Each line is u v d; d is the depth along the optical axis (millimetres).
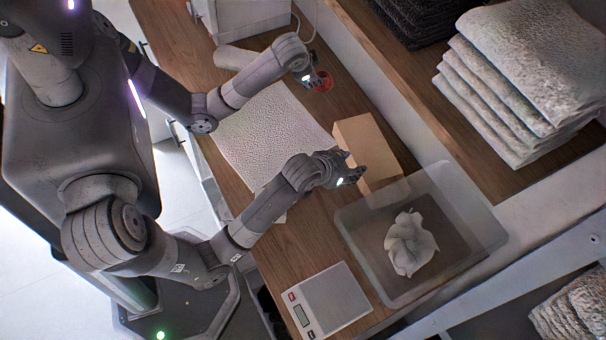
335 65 1387
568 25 579
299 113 1267
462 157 631
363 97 1324
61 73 595
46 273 1842
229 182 1132
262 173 1149
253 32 1401
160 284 1605
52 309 1767
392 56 717
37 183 599
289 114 1262
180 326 1532
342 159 940
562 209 816
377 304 993
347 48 1328
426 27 679
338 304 962
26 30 457
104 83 666
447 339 611
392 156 1142
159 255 682
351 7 776
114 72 691
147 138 835
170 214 2034
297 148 1201
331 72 1370
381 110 1290
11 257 1866
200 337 1520
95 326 1746
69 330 1730
